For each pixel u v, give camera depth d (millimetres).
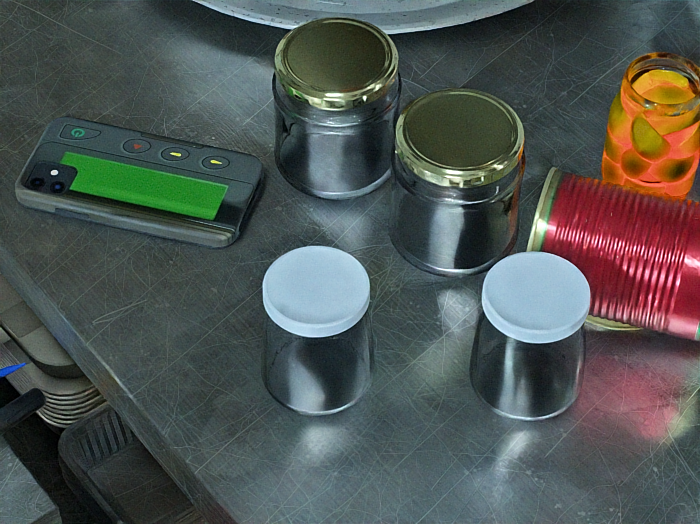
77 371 1720
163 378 1093
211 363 1101
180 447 1060
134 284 1143
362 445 1061
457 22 1260
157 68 1275
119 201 1174
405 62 1280
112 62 1279
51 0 1323
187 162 1198
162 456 1087
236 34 1299
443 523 1025
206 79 1268
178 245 1164
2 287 1811
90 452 1735
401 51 1287
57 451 1808
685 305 1054
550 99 1255
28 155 1218
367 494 1038
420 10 1282
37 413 1792
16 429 1825
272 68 1275
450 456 1056
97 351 1107
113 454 1754
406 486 1042
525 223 1178
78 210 1172
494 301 1023
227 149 1206
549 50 1289
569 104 1252
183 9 1317
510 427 1070
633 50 1289
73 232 1172
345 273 1037
